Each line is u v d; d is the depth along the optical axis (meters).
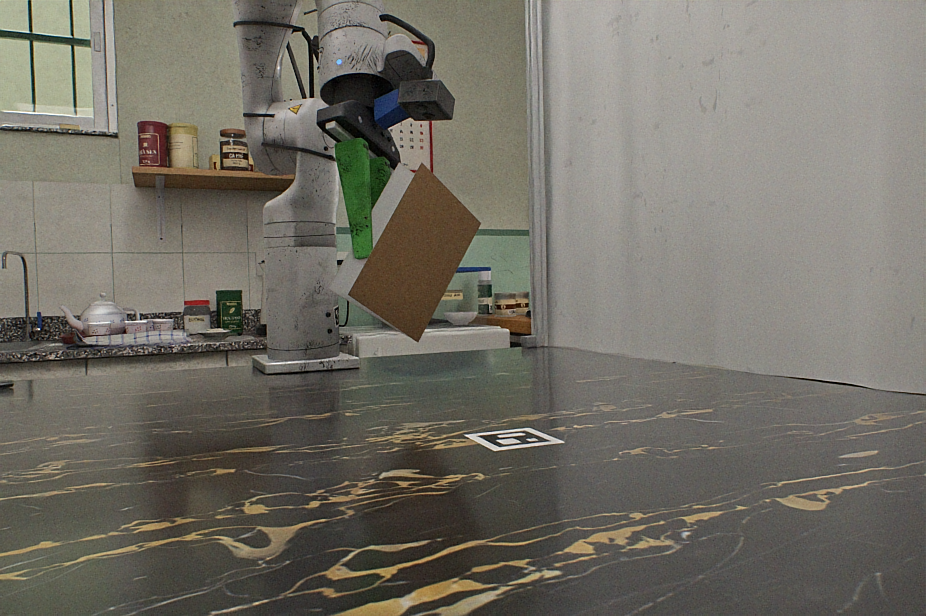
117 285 2.089
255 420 0.531
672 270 0.849
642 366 0.815
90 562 0.257
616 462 0.382
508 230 2.632
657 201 0.880
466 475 0.363
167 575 0.243
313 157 0.840
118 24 2.078
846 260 0.645
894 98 0.591
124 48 2.086
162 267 2.139
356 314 2.396
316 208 0.850
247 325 2.234
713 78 0.793
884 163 0.599
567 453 0.405
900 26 0.586
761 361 0.723
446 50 2.513
